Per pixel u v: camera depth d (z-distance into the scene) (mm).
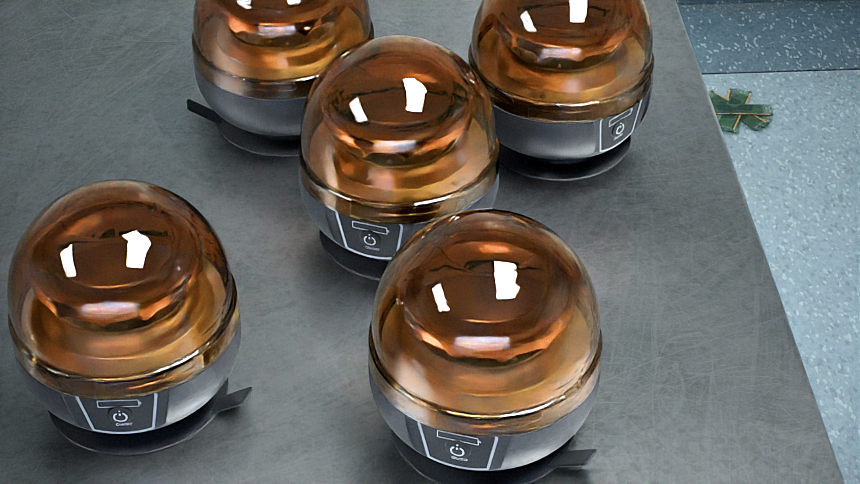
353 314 971
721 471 869
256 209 1052
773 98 2741
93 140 1114
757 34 2905
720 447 883
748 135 2654
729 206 1054
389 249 972
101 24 1237
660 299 981
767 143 2636
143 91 1163
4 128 1126
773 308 974
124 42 1216
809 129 2668
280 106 1057
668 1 1263
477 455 832
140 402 847
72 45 1213
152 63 1192
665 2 1262
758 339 952
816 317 2297
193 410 867
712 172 1084
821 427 895
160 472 869
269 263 1009
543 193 1066
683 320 966
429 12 1250
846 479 2050
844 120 2689
